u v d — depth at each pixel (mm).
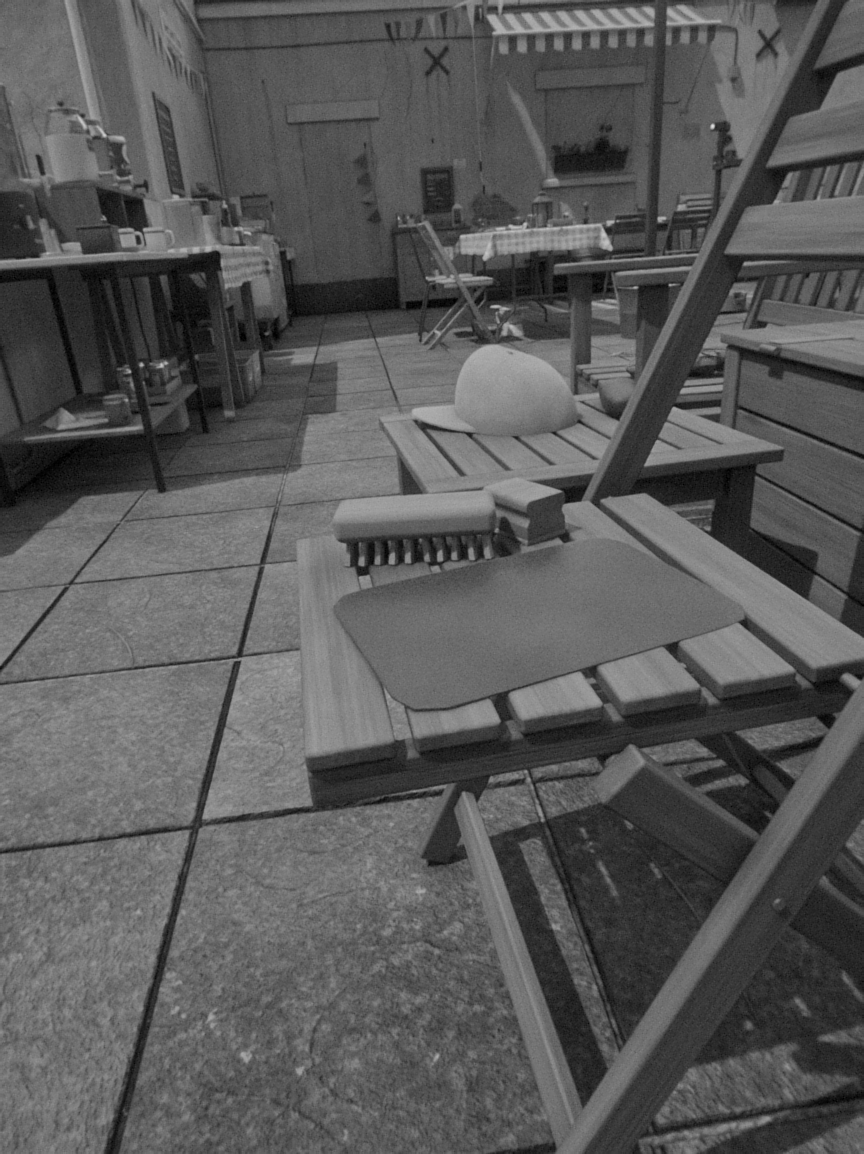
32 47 4936
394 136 8506
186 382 3474
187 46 7146
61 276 3367
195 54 7548
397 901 889
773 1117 650
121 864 978
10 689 1410
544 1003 643
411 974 799
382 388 4110
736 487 983
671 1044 486
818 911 496
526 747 430
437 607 549
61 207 3065
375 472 2588
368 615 545
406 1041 732
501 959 704
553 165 8807
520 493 654
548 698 435
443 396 3785
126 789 1118
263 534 2090
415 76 8300
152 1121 680
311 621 548
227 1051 735
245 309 4499
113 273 2257
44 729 1278
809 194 1686
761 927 456
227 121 8268
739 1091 670
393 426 1215
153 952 850
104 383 3449
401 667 474
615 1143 518
